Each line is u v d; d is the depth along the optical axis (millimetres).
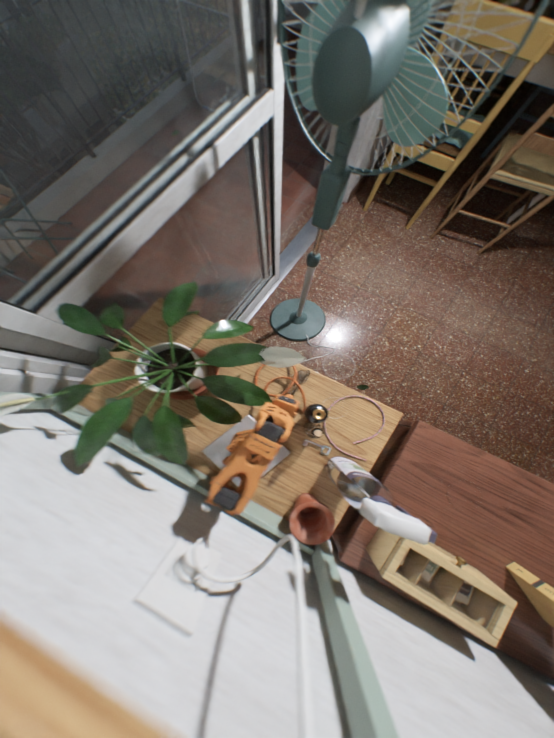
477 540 461
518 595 440
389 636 343
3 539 223
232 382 413
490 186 1426
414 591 379
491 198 1655
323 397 544
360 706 203
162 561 275
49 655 75
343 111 345
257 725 184
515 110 1851
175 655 201
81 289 471
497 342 1412
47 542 240
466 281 1505
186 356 446
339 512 489
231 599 278
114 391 546
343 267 1527
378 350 1399
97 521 292
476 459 495
